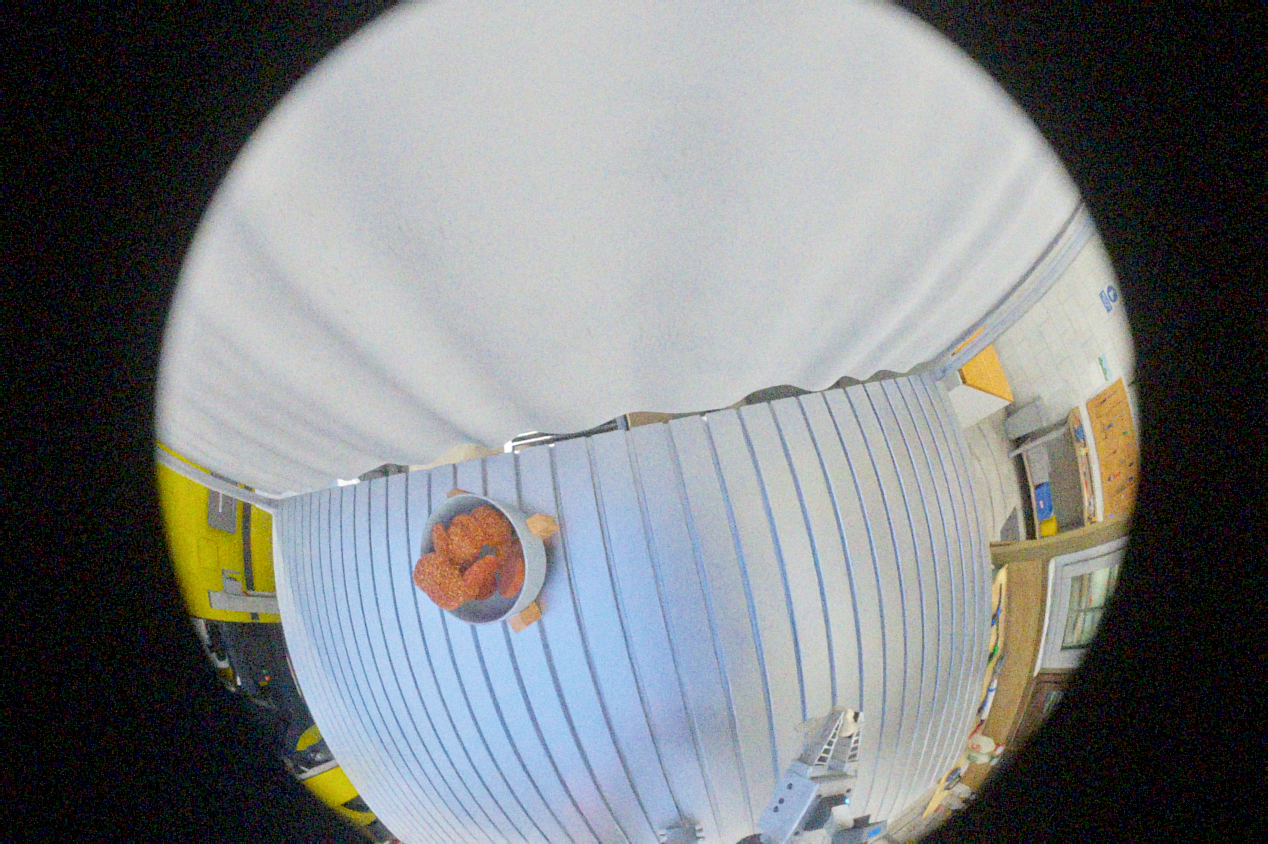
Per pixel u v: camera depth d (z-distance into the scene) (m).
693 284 0.195
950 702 0.174
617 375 0.309
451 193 0.086
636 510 0.366
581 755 0.229
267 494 0.440
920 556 0.324
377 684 0.222
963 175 0.063
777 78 0.053
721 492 0.375
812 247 0.162
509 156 0.081
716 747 0.235
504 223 0.114
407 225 0.091
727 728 0.248
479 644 0.298
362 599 0.285
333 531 0.322
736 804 0.172
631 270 0.181
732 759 0.222
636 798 0.190
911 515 0.352
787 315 0.240
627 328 0.241
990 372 0.615
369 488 0.363
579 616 0.325
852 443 0.399
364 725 0.160
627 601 0.324
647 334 0.253
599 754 0.230
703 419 0.424
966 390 0.624
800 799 0.078
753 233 0.150
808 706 0.251
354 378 0.184
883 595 0.308
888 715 0.212
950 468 0.379
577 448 0.394
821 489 0.374
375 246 0.095
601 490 0.374
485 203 0.099
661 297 0.209
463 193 0.088
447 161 0.069
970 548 0.314
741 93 0.065
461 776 0.168
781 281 0.195
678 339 0.258
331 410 0.187
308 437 0.216
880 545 0.338
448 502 0.285
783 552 0.344
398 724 0.194
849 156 0.088
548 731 0.242
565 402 0.315
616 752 0.233
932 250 0.147
